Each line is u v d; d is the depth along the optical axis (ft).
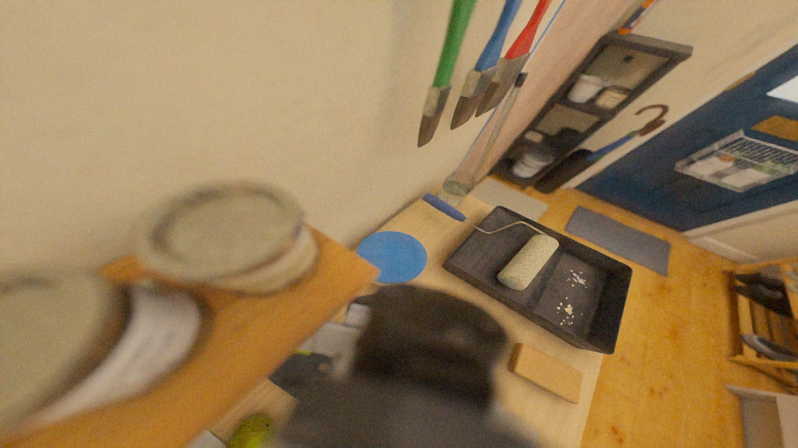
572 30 1.914
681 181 4.853
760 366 3.612
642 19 3.370
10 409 0.210
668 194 5.156
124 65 0.334
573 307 1.632
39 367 0.245
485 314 0.311
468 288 1.656
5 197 0.344
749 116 3.733
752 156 3.797
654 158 4.852
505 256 1.713
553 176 5.569
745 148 4.033
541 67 2.070
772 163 3.730
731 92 3.660
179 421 0.371
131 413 0.371
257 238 0.369
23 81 0.285
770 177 4.105
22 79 0.284
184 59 0.375
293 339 0.459
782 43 3.034
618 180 5.554
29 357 0.249
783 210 4.305
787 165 3.665
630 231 5.441
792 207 4.210
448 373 0.189
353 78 0.654
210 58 0.398
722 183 4.258
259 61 0.455
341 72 0.610
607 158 5.152
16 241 0.388
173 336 0.364
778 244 4.573
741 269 4.756
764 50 3.141
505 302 1.542
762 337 3.711
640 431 3.094
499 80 1.096
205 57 0.392
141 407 0.377
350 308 0.668
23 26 0.261
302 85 0.557
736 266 5.104
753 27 3.065
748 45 3.181
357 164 1.017
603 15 2.370
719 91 3.715
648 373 3.555
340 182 1.023
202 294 0.497
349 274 0.558
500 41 0.820
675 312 4.254
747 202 4.511
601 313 1.568
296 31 0.463
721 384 3.556
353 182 1.113
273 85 0.508
